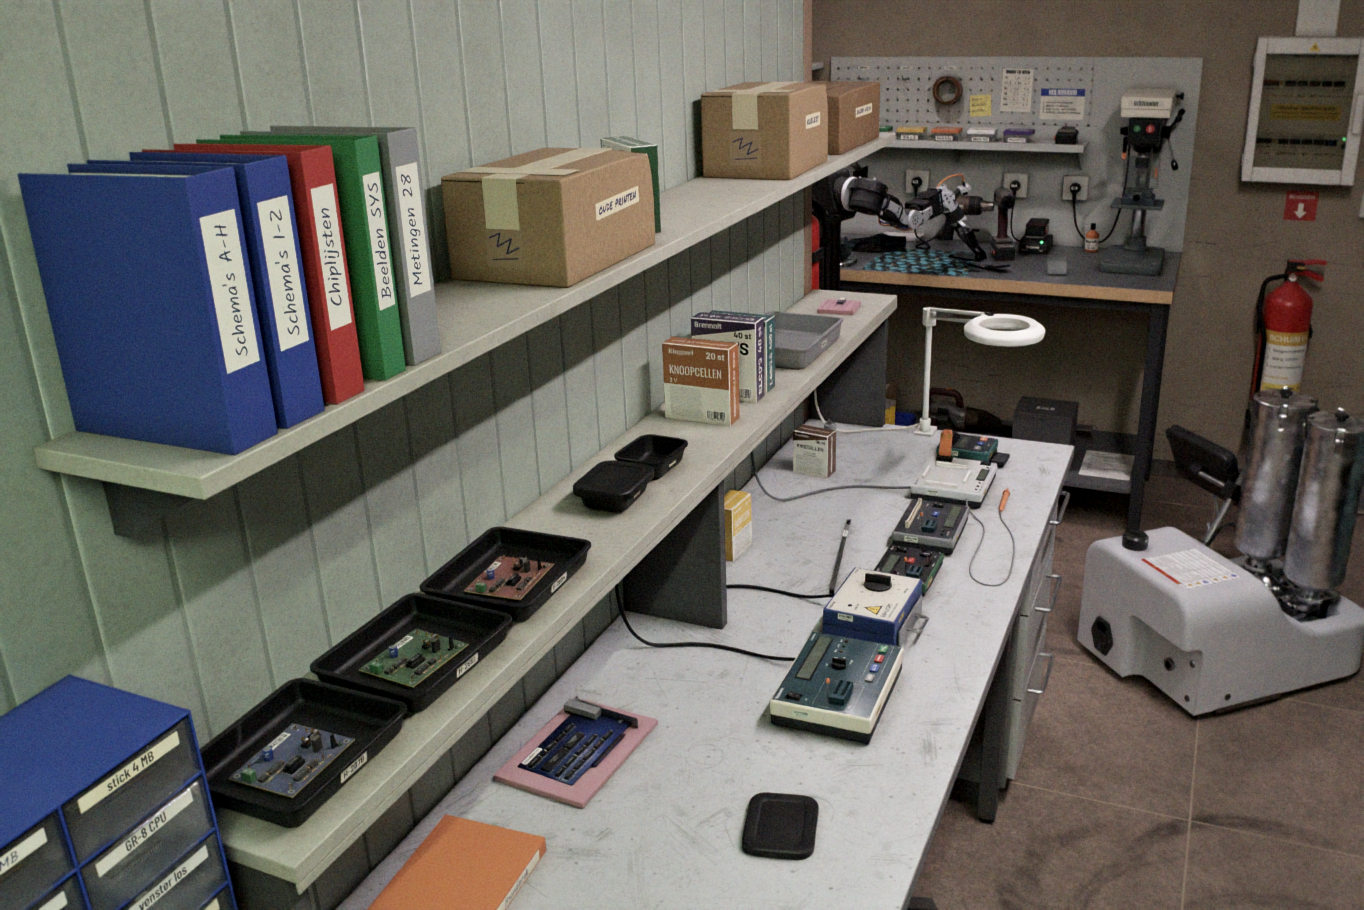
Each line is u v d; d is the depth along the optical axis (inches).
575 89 69.61
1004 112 166.23
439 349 47.43
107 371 38.93
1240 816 105.32
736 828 62.23
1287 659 119.52
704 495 73.04
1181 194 160.46
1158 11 154.47
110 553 43.05
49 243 37.90
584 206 57.28
